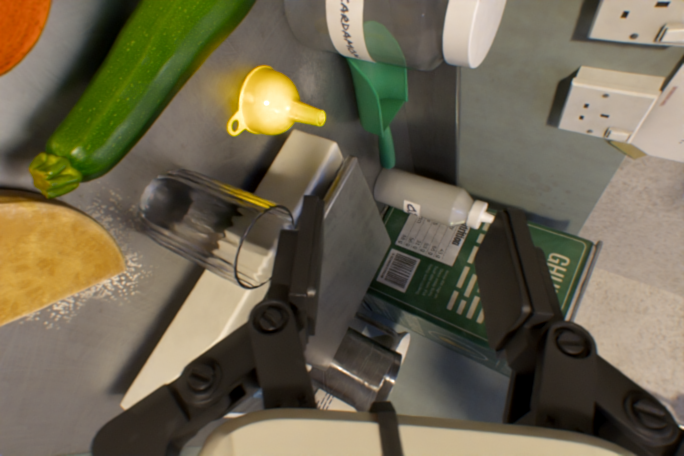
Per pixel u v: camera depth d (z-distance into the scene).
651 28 0.431
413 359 0.949
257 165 0.429
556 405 0.104
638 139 0.580
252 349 0.115
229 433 0.092
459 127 0.706
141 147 0.310
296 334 0.112
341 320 0.551
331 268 0.462
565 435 0.096
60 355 0.315
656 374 0.839
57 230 0.248
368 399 0.585
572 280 0.672
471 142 0.763
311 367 0.587
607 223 0.785
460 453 0.090
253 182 0.433
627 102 0.511
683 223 0.695
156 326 0.388
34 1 0.187
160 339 0.399
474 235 0.738
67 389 0.331
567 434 0.097
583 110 0.549
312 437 0.091
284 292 0.126
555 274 0.682
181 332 0.381
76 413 0.347
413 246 0.758
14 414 0.303
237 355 0.114
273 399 0.102
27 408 0.309
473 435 0.093
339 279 0.494
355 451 0.089
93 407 0.360
